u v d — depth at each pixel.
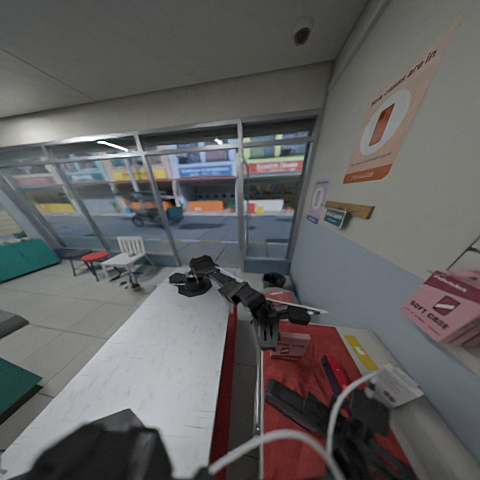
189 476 0.290
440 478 0.277
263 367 0.460
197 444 0.327
